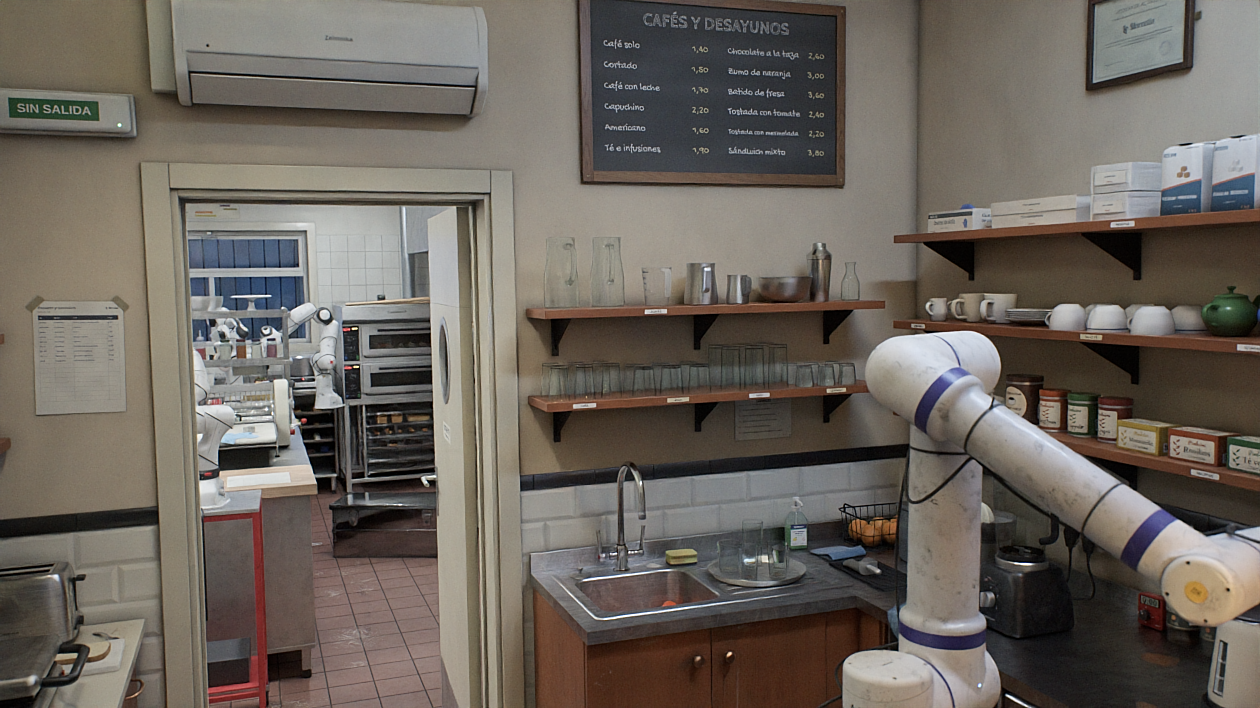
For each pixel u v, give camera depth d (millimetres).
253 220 9097
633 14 3239
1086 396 2746
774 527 3515
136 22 2787
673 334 3369
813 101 3472
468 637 3415
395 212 9500
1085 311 2735
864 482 3651
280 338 7252
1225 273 2520
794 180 3457
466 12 2907
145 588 2886
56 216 2753
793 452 3548
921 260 3634
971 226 3093
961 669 1925
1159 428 2469
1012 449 1662
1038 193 3090
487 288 3151
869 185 3579
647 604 3213
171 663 2907
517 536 3220
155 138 2819
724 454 3460
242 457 5443
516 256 3176
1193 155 2397
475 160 3114
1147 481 2761
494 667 3265
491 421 3182
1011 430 1676
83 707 2288
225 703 4536
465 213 3318
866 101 3553
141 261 2827
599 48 3209
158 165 2812
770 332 3488
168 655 2903
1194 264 2599
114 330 2815
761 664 2904
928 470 1922
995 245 3274
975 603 1947
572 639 2837
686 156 3331
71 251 2770
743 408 3469
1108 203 2601
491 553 3241
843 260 3564
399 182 3028
